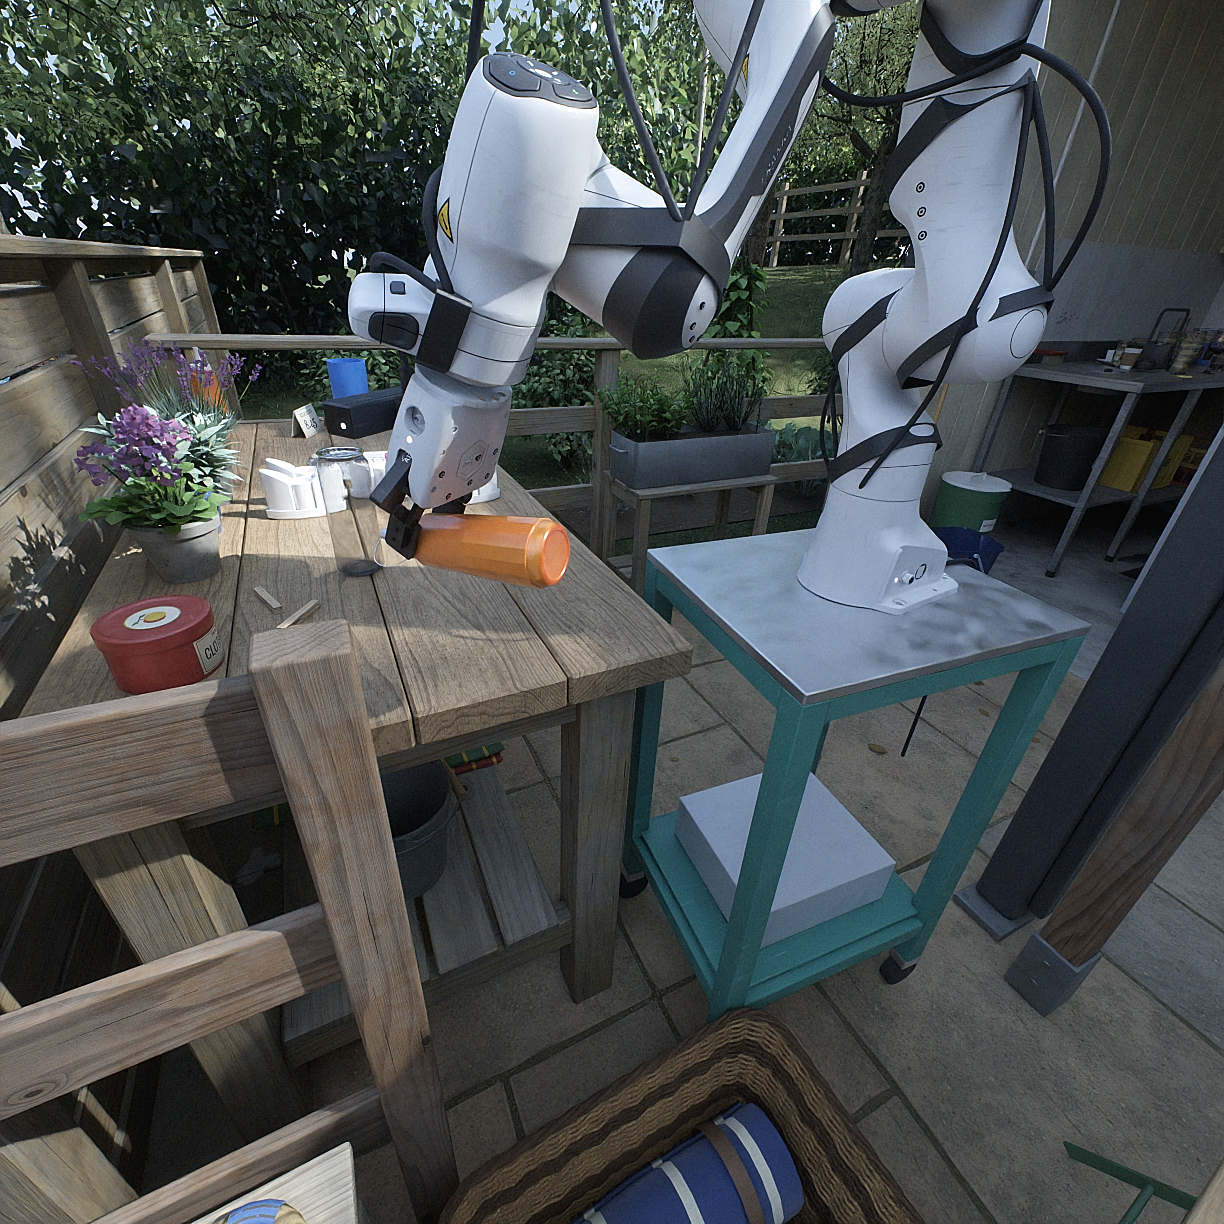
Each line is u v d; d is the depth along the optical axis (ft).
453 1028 3.497
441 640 2.337
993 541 8.500
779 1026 2.865
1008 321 1.854
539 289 1.340
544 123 1.103
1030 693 2.678
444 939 3.100
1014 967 3.813
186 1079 3.239
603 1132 2.689
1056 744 3.659
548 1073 3.325
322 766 1.328
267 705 1.205
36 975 2.390
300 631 1.272
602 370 6.874
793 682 2.047
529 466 14.362
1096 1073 3.467
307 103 16.355
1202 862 4.802
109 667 1.949
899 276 2.155
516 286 1.293
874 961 3.957
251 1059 2.589
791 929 3.286
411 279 1.401
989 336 1.878
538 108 1.091
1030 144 7.769
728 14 1.380
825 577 2.597
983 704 6.492
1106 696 3.364
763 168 1.368
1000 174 1.838
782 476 9.063
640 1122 2.818
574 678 2.178
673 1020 3.594
